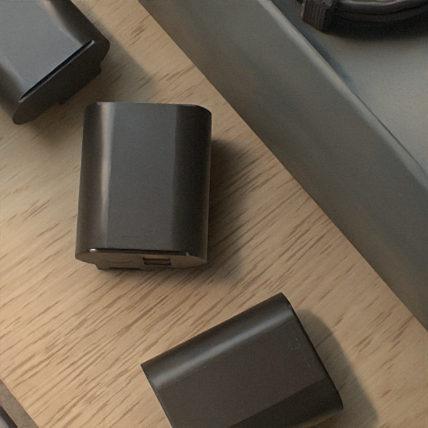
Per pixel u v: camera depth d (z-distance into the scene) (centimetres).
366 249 43.1
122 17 47.4
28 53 43.5
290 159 43.6
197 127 43.0
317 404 40.4
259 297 44.5
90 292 44.6
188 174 42.4
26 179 45.7
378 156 34.7
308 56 34.1
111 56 47.0
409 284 41.3
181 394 40.3
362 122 33.8
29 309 44.4
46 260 44.9
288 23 34.4
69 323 44.3
